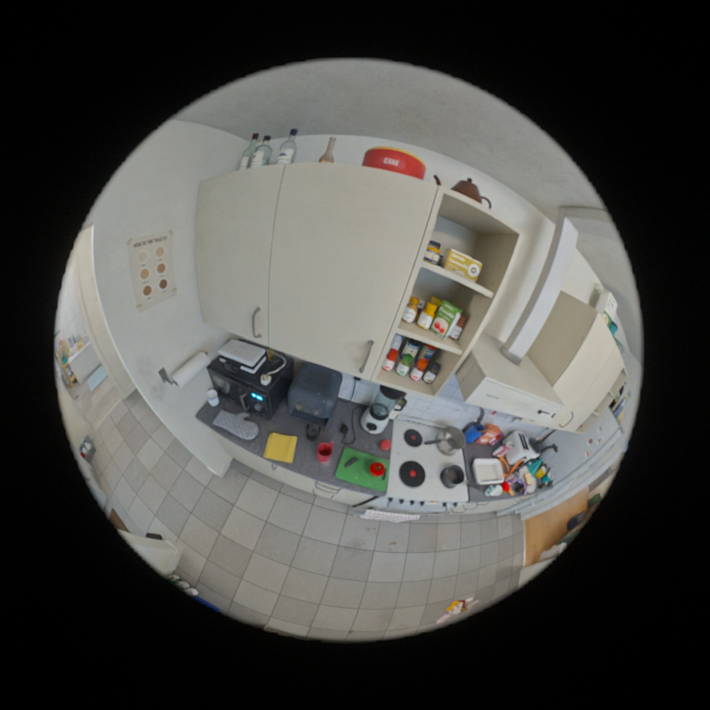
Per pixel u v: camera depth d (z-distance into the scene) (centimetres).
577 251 35.9
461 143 28.0
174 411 68.1
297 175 36.9
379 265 48.6
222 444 111.4
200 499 92.7
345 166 33.8
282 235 48.6
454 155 37.8
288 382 113.7
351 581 67.4
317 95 16.7
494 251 45.2
